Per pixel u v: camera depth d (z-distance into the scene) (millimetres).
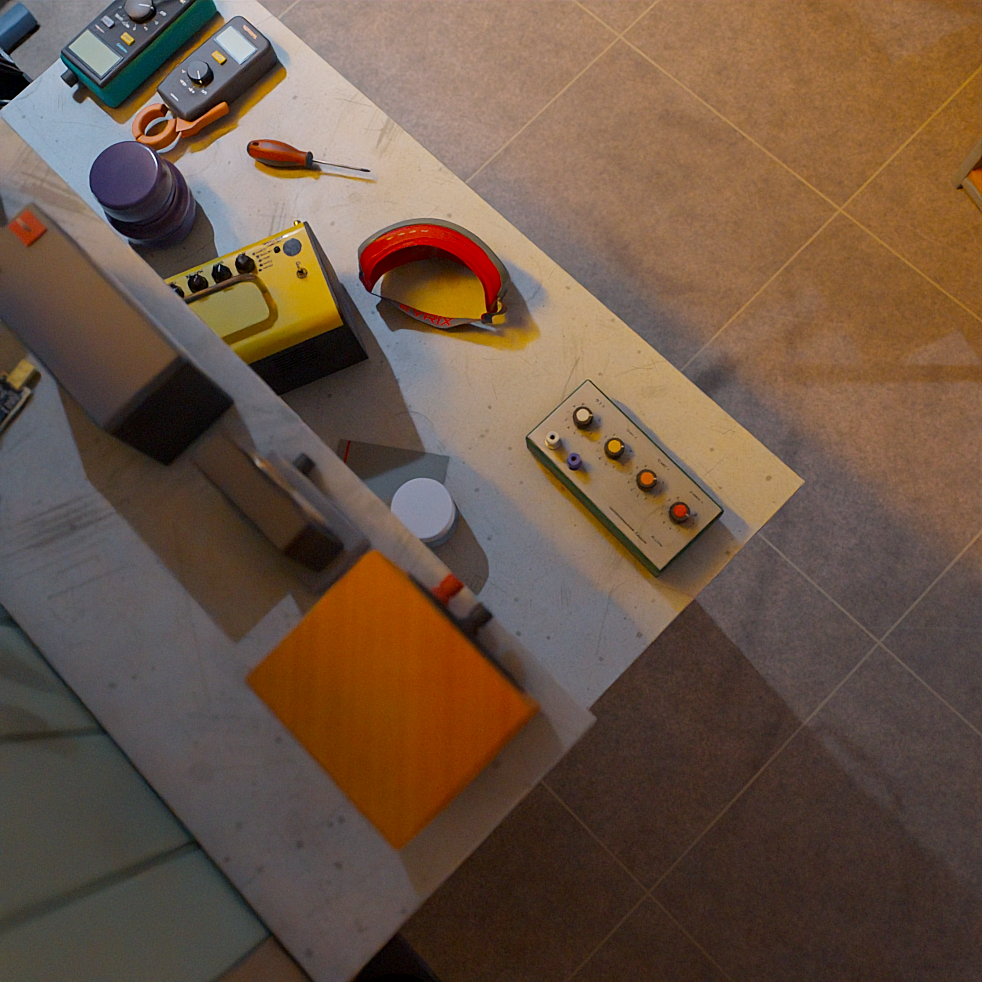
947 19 1920
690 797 1629
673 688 1672
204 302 895
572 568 936
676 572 926
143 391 548
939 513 1700
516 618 929
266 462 585
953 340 1769
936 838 1580
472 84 1983
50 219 580
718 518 895
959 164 1847
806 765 1624
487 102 1971
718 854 1604
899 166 1857
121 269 672
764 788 1621
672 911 1590
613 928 1593
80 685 606
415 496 907
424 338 1005
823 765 1621
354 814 573
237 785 583
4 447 649
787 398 1772
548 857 1627
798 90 1914
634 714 1668
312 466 613
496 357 993
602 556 936
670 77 1947
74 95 1113
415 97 1988
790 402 1770
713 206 1873
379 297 1020
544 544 943
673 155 1906
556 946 1594
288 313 885
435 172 1048
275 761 585
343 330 904
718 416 957
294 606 606
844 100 1900
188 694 599
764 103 1914
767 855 1597
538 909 1610
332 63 2025
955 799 1591
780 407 1769
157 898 497
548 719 576
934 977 1534
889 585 1679
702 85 1935
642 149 1915
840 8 1947
